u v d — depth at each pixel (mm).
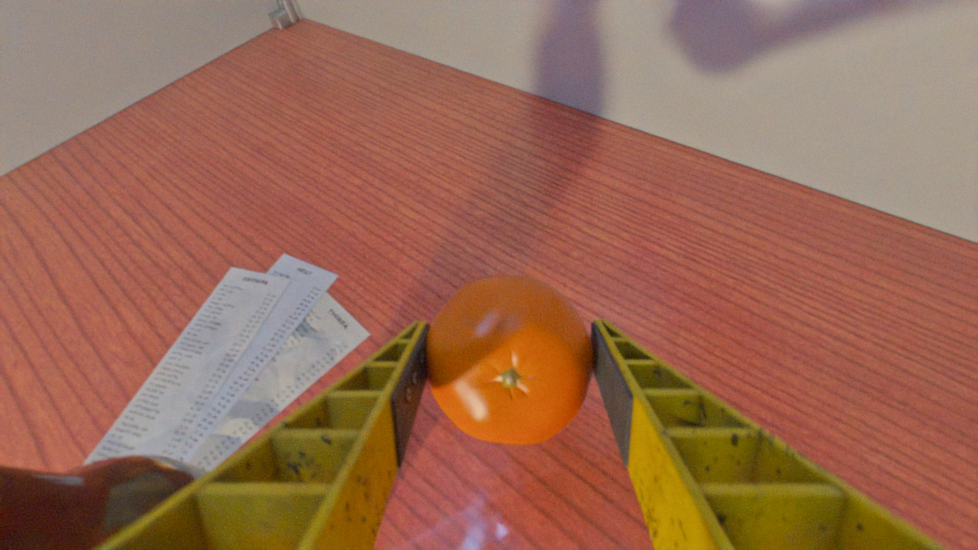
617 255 342
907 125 299
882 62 284
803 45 303
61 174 457
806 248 332
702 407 100
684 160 398
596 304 318
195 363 314
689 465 87
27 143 467
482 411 125
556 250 349
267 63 558
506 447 265
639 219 361
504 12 425
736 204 363
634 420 101
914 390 266
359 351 311
